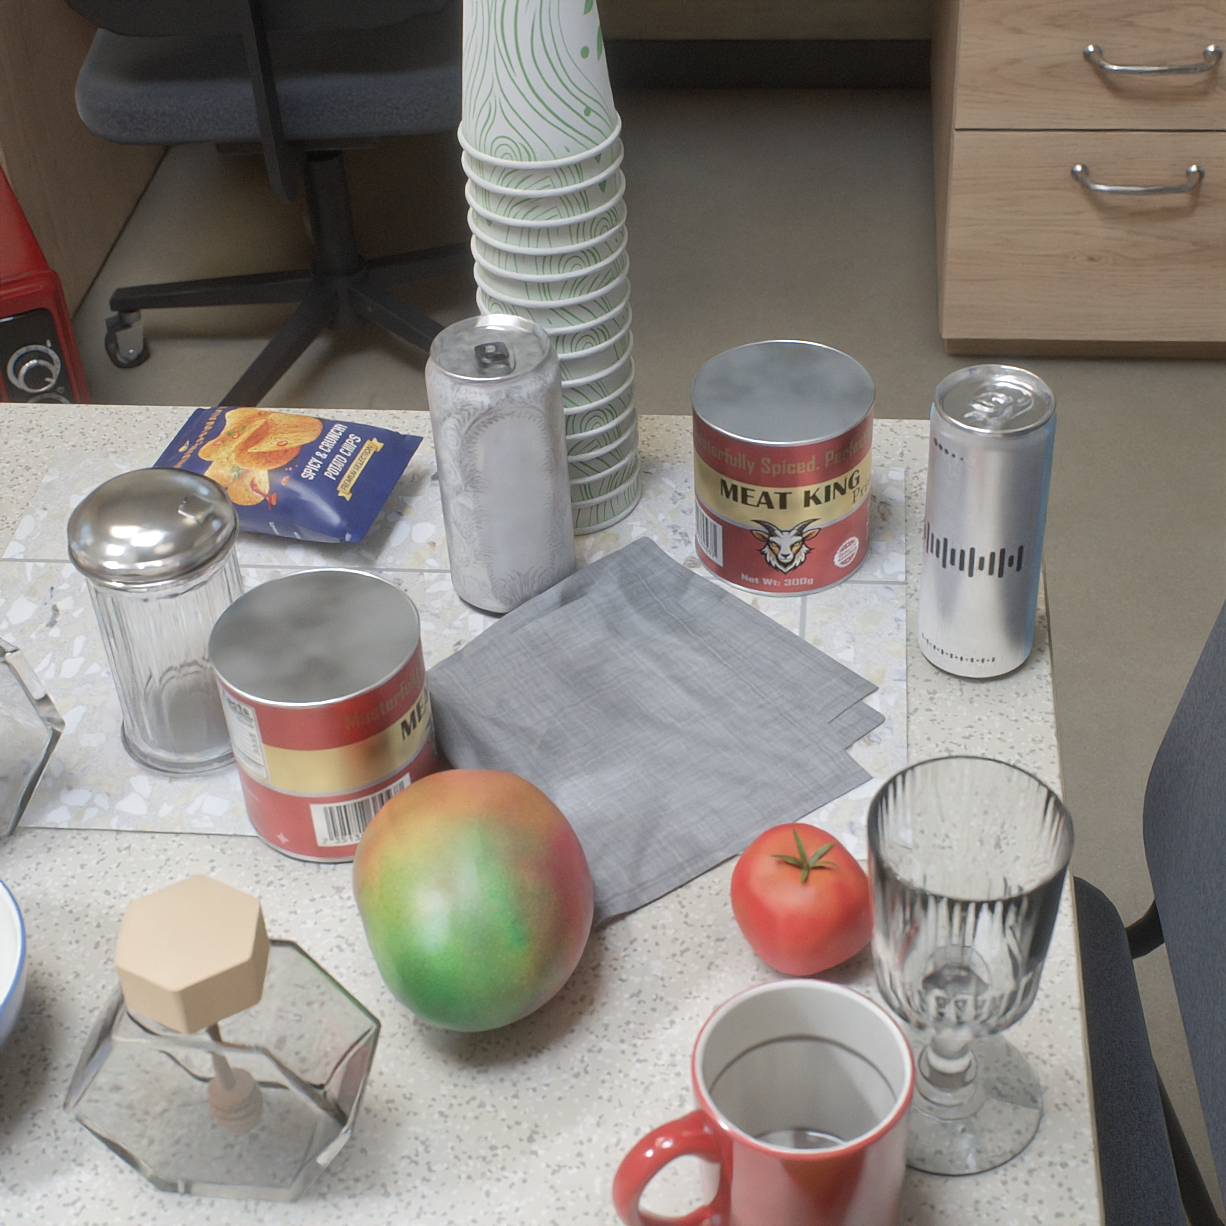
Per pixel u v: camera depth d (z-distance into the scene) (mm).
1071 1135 826
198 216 2956
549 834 863
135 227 2939
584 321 1051
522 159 988
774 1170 720
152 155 3039
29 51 2576
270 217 2945
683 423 1215
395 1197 817
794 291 2731
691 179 2976
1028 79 2298
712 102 3158
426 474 1184
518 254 1025
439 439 1023
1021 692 1025
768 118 3110
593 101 985
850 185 2942
